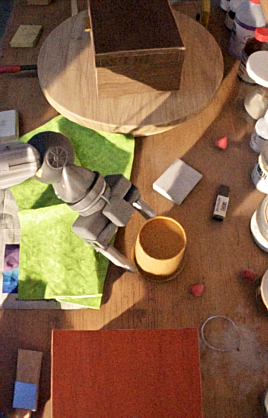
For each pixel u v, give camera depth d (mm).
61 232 709
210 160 806
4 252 708
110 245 648
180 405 552
